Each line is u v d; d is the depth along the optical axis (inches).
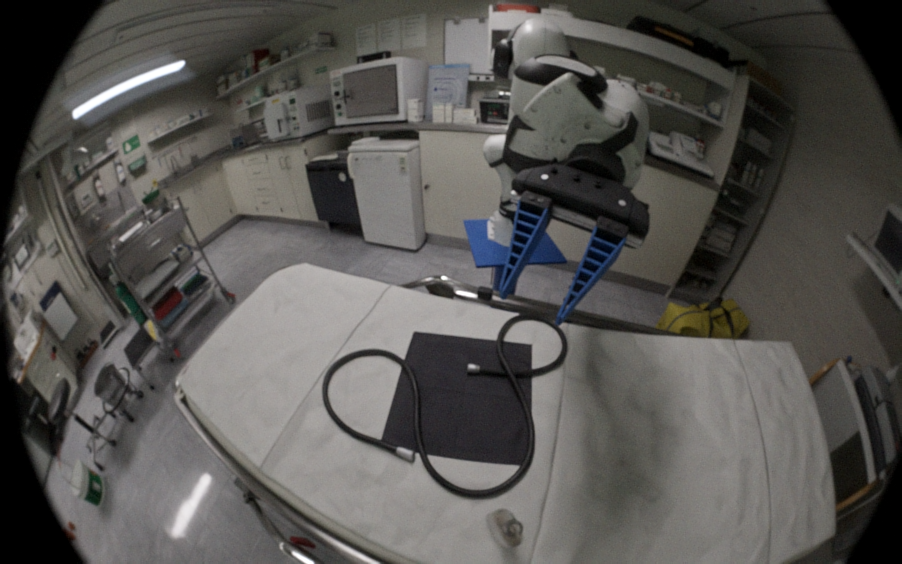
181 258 47.47
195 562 14.62
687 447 14.09
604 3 38.15
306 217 91.10
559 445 16.97
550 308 28.35
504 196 34.97
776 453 9.56
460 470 15.80
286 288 28.86
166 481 23.53
